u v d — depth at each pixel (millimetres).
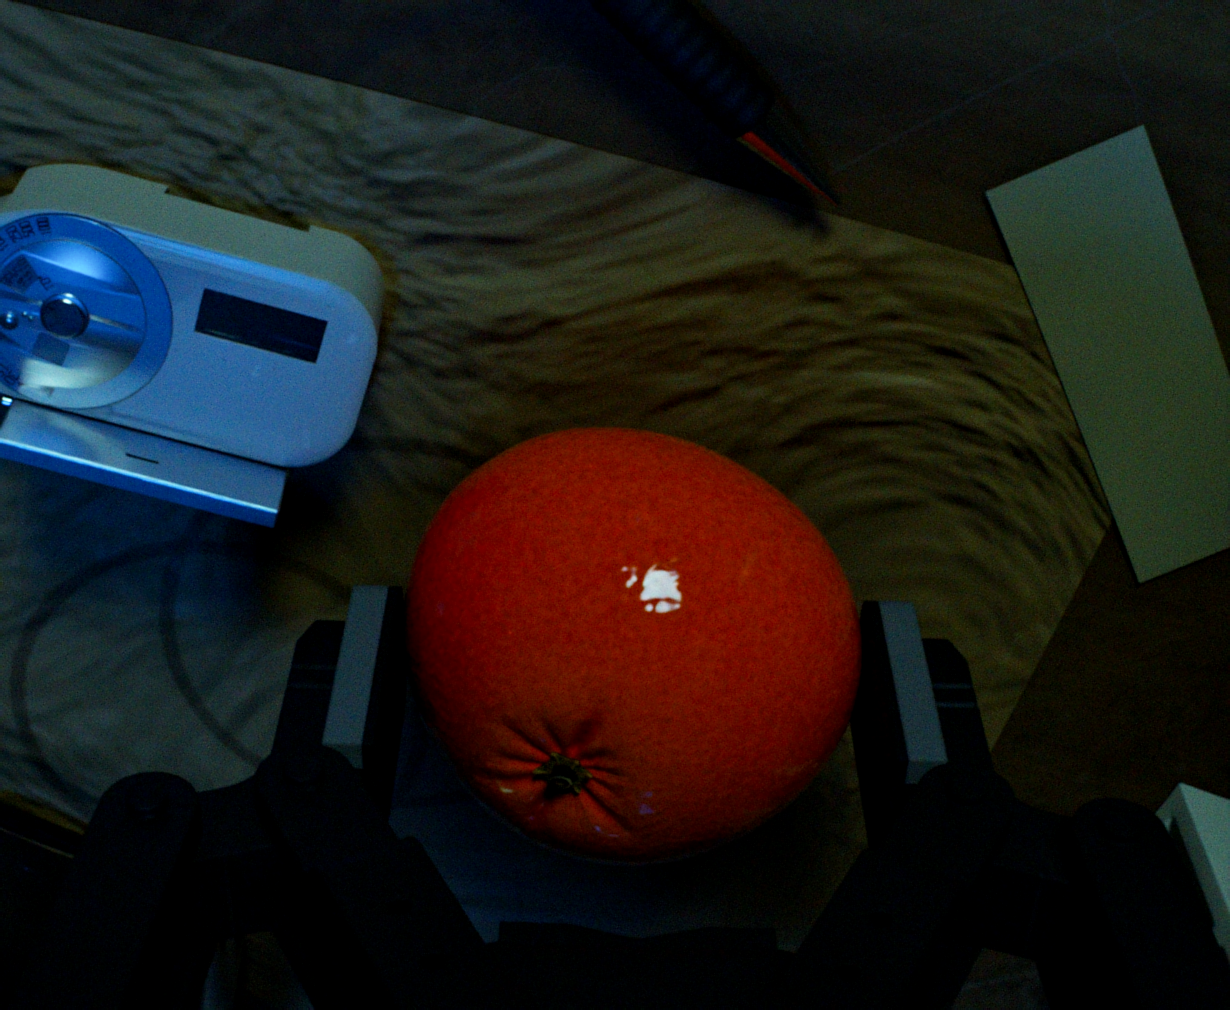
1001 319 271
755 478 255
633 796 245
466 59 248
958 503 288
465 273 265
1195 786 323
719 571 239
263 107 250
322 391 255
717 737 239
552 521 242
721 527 242
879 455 283
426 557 254
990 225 263
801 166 250
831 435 281
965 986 349
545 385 275
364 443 280
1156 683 309
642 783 243
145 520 286
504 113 252
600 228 261
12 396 256
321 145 253
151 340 250
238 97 249
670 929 337
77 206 242
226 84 248
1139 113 254
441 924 198
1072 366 275
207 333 250
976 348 273
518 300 267
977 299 269
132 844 214
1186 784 322
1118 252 264
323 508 286
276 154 254
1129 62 250
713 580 238
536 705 241
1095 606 300
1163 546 293
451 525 251
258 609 296
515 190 258
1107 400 278
